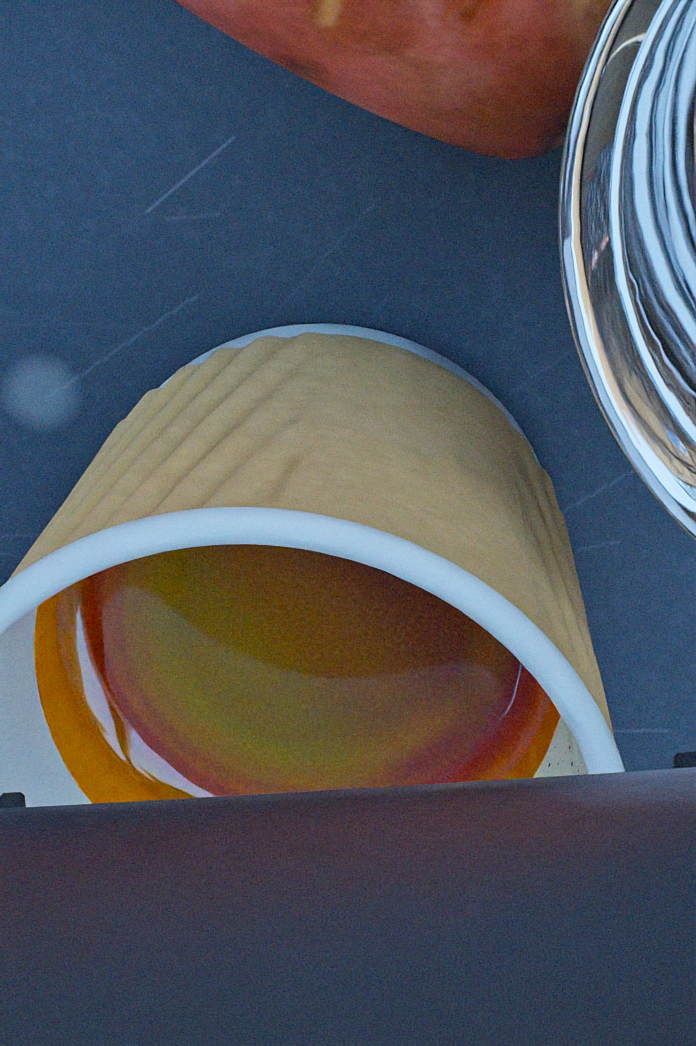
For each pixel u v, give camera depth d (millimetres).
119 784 260
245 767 263
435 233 259
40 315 266
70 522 222
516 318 262
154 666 260
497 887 84
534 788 92
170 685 260
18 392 270
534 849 86
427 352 262
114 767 261
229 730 262
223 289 264
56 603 256
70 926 84
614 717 279
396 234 260
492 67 208
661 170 207
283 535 203
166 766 264
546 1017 80
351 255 261
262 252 262
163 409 244
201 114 256
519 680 257
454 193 258
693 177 213
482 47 206
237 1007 80
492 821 88
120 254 263
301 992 81
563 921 83
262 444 223
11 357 268
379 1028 79
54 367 268
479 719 259
